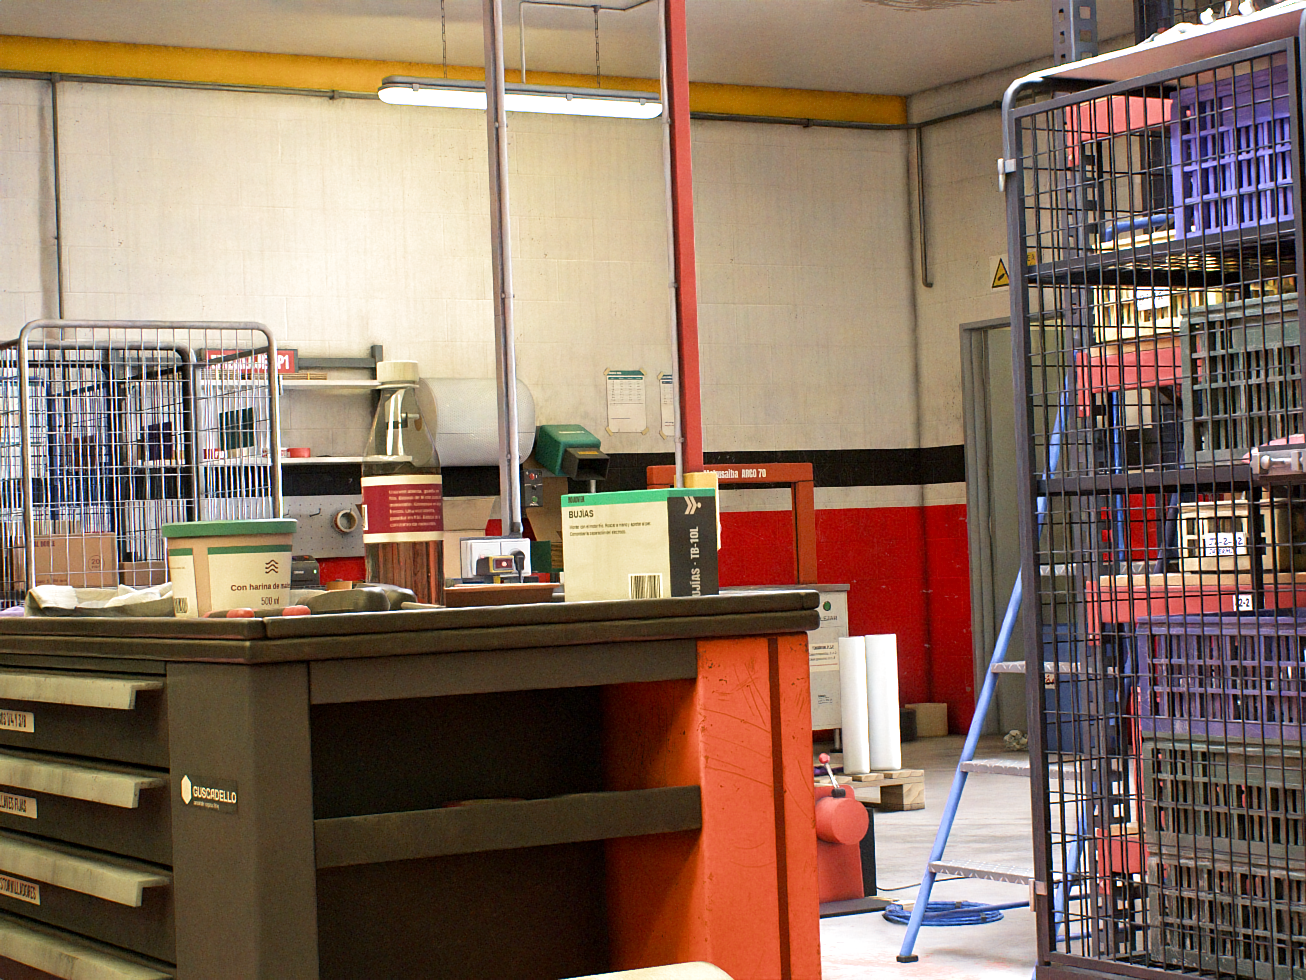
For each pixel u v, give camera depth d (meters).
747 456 13.111
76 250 11.383
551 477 12.515
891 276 13.611
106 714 1.998
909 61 12.718
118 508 9.050
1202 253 4.777
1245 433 4.695
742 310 13.131
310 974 1.762
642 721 1.997
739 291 13.127
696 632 1.917
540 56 12.224
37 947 2.076
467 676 1.831
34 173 11.302
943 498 13.498
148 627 1.893
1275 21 4.531
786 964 1.956
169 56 11.634
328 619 1.768
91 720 2.029
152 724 1.913
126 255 11.498
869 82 13.256
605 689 2.045
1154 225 6.484
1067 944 4.844
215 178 11.725
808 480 12.771
